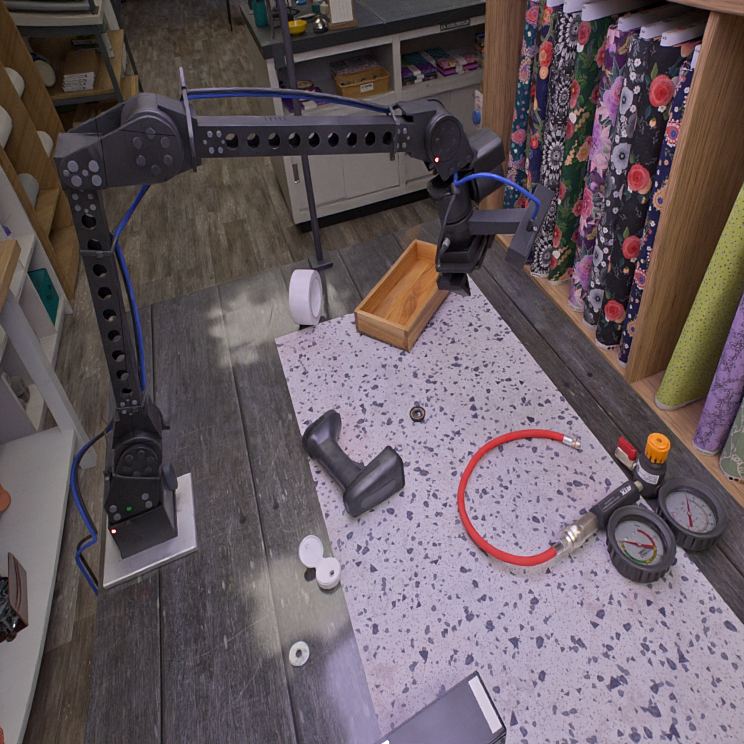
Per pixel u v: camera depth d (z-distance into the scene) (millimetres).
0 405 2198
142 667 803
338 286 1423
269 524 947
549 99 1362
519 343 1219
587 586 834
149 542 915
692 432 1190
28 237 2796
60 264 3073
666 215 1074
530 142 1521
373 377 1177
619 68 1166
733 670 748
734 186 1099
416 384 1153
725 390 1055
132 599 875
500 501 943
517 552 878
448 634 799
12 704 1528
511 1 1518
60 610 1896
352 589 855
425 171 3604
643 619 797
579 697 734
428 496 960
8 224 2767
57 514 1922
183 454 1070
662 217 1085
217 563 905
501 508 934
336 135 761
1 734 1474
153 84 5800
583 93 1303
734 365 1023
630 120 1153
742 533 879
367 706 745
